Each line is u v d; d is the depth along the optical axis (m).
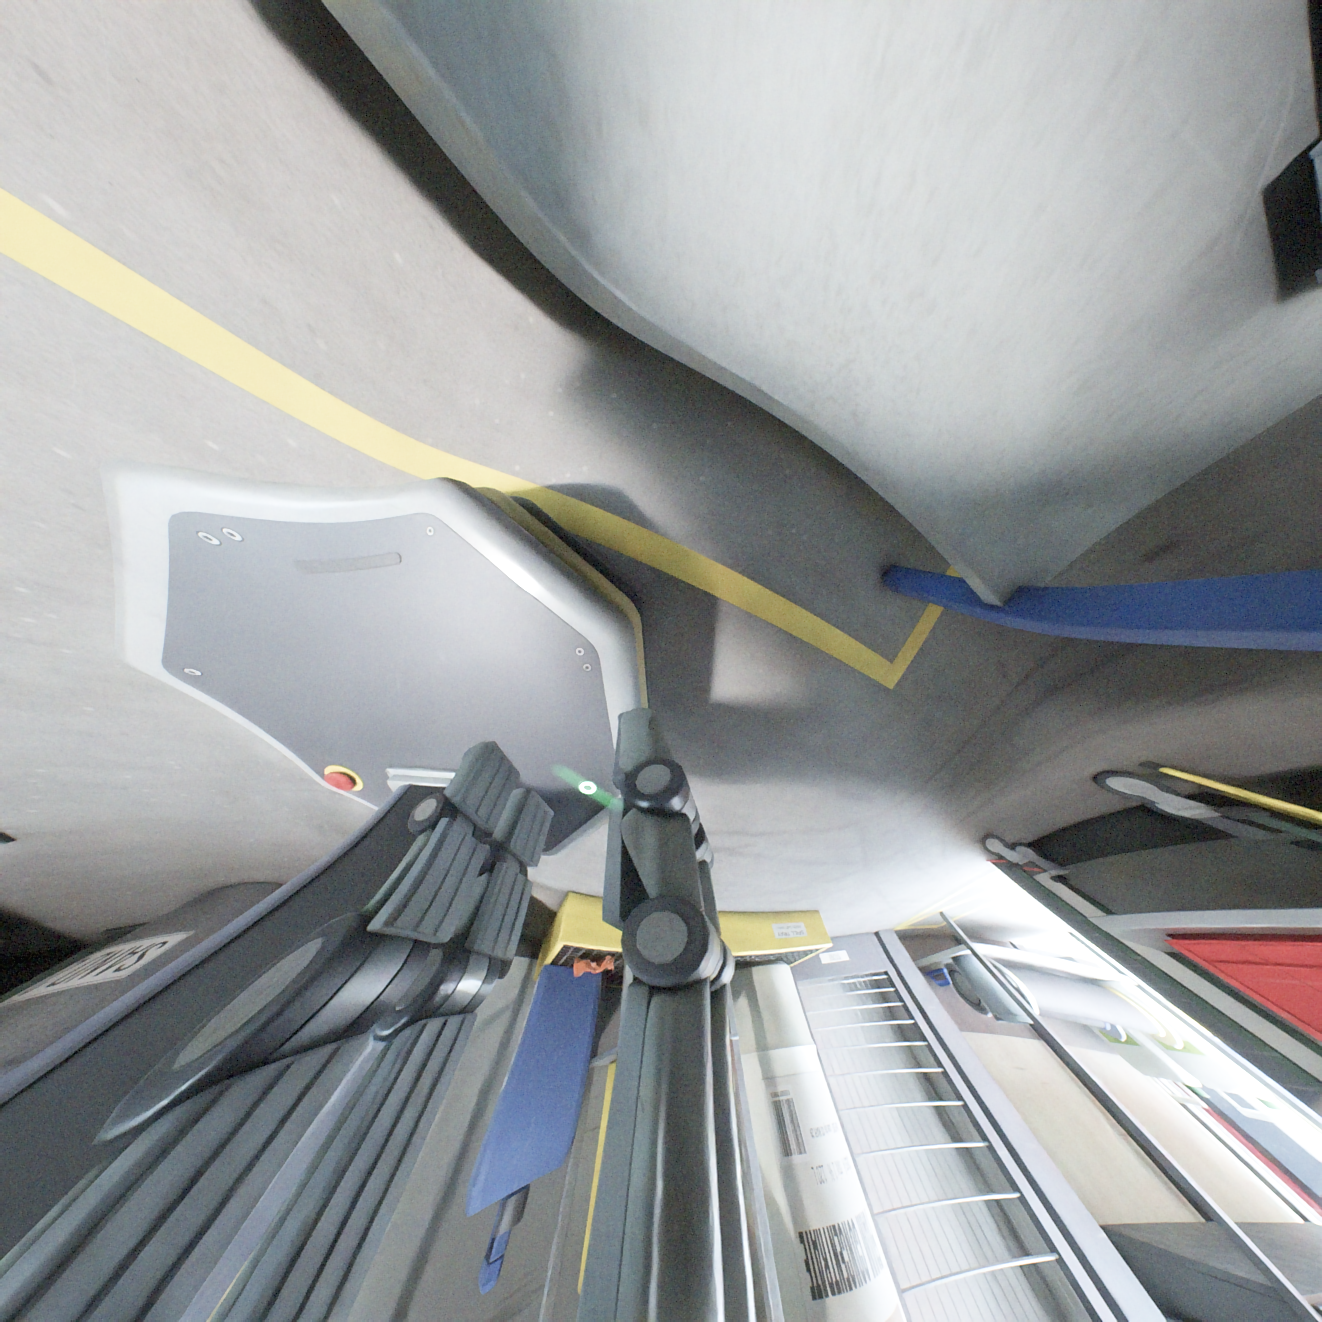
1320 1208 2.170
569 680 0.251
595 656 0.243
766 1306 0.514
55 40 0.246
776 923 1.062
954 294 0.152
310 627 0.205
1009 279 0.154
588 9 0.116
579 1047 0.705
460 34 0.117
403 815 0.232
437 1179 0.709
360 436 0.323
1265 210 0.161
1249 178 0.156
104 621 0.416
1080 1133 1.485
